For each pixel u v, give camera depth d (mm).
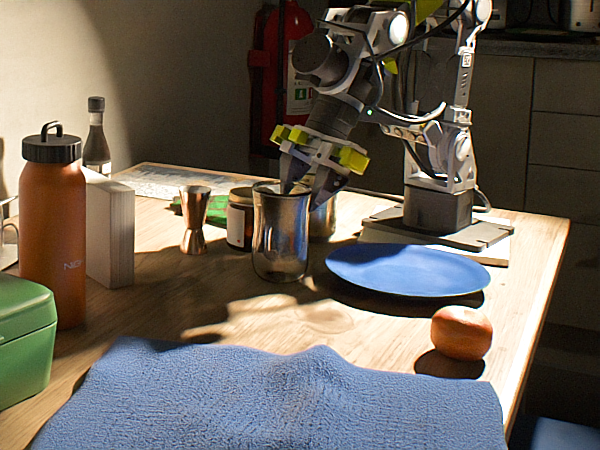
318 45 1145
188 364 942
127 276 1167
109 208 1143
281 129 1251
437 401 864
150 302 1116
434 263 1226
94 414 840
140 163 1831
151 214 1483
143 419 832
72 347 990
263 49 2372
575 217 2448
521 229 1404
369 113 1210
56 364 950
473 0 1276
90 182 1189
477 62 2529
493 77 2512
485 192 2558
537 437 1352
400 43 1192
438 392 881
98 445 788
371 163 2713
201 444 781
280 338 1014
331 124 1173
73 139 1035
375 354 973
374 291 1108
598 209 2417
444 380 906
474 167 1334
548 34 2450
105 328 1040
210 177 1715
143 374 920
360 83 1178
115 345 986
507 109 2503
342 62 1148
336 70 1145
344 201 1560
